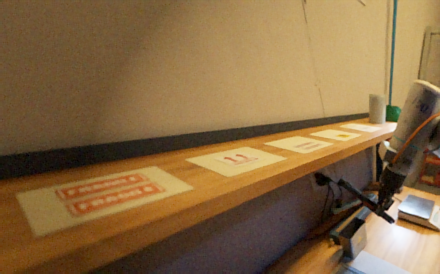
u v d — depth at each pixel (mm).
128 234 170
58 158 245
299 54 522
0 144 219
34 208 180
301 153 388
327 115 707
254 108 462
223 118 410
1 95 212
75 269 150
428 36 1320
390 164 373
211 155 335
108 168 264
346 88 756
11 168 221
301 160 352
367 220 950
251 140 441
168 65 315
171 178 251
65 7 227
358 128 676
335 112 744
